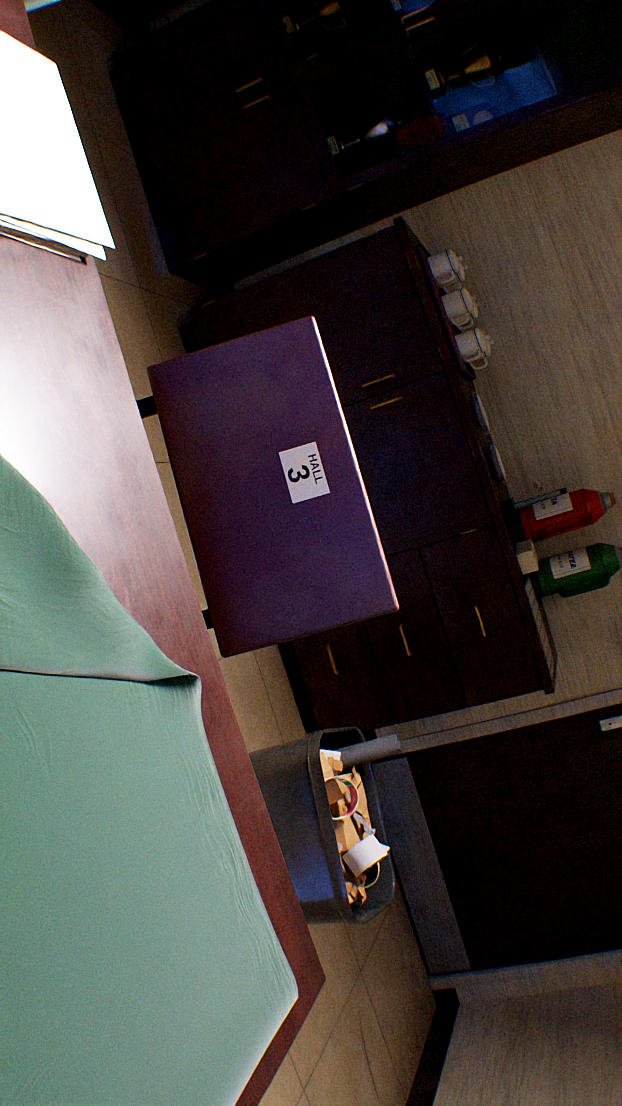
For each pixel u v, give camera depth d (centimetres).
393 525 246.1
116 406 67.8
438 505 240.9
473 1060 265.7
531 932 292.9
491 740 290.8
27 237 60.5
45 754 47.4
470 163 250.0
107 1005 44.6
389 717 253.2
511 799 290.5
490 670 240.8
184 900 55.4
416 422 240.3
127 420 68.8
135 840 52.7
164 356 254.3
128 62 267.3
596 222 258.5
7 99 60.8
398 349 239.6
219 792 64.6
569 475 271.7
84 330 66.2
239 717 230.7
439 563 242.7
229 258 275.3
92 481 61.2
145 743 57.3
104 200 245.2
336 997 231.2
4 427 52.9
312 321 105.0
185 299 283.5
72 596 53.2
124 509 64.3
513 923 295.0
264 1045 58.1
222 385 105.8
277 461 104.2
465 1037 281.2
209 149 260.8
